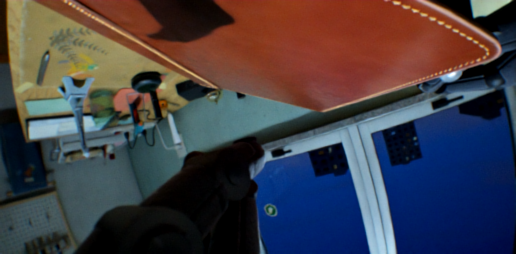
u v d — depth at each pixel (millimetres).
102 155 922
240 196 63
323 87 207
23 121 339
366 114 541
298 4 74
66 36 211
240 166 68
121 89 473
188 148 951
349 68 131
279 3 77
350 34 86
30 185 637
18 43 159
